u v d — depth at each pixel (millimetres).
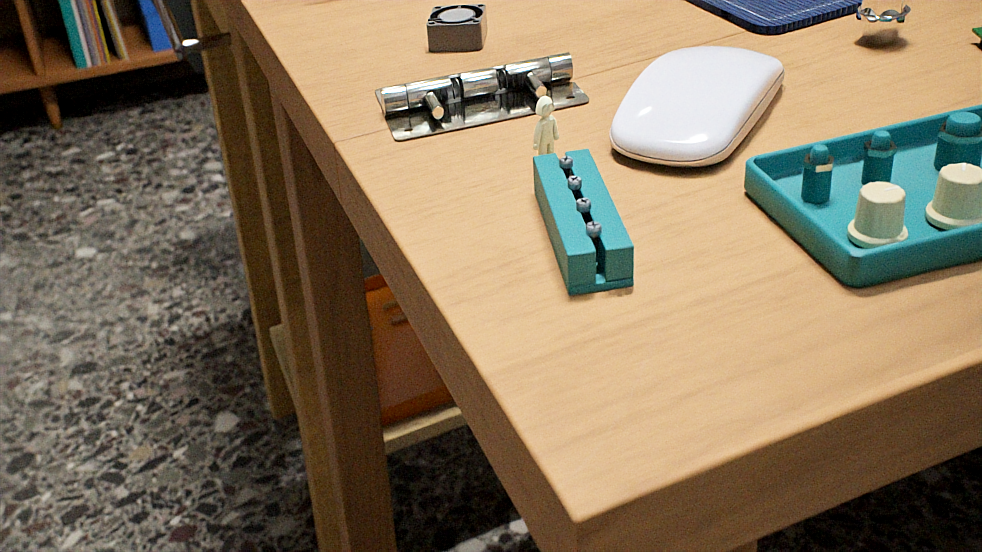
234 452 1576
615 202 387
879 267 322
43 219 2298
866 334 305
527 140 442
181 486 1523
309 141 521
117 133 2686
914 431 293
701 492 266
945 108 431
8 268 2123
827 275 333
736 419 278
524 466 282
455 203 398
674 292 332
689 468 263
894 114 430
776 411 279
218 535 1432
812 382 289
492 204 394
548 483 265
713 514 272
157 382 1747
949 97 439
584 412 285
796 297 324
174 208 2298
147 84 2981
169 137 2642
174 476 1543
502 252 363
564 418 283
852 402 280
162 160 2524
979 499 1385
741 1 556
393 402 1293
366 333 987
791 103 450
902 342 301
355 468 1044
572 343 313
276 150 1034
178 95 2891
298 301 1110
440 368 353
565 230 342
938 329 305
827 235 331
